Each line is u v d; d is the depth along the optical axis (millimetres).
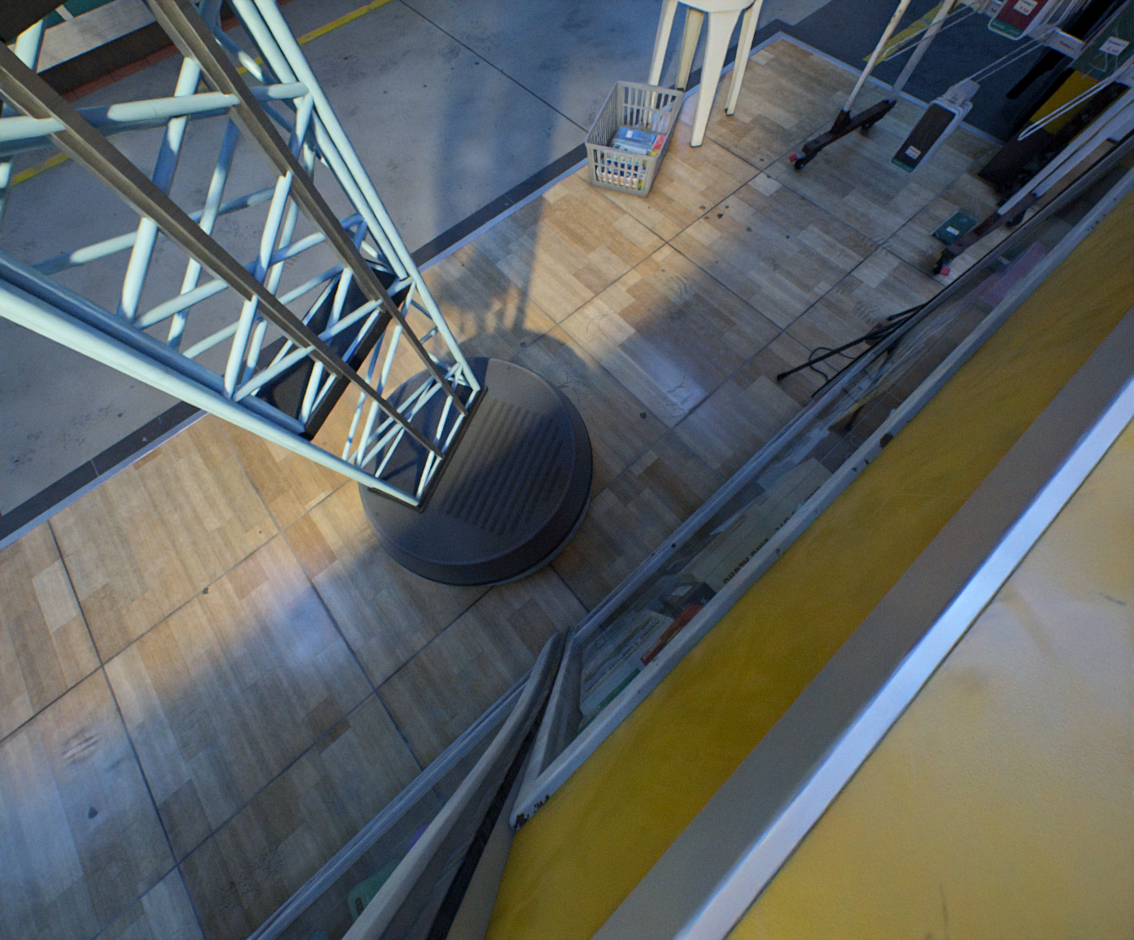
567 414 931
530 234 1531
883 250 1429
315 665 1047
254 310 392
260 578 1130
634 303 1399
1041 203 1454
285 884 896
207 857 919
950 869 68
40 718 1033
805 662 117
